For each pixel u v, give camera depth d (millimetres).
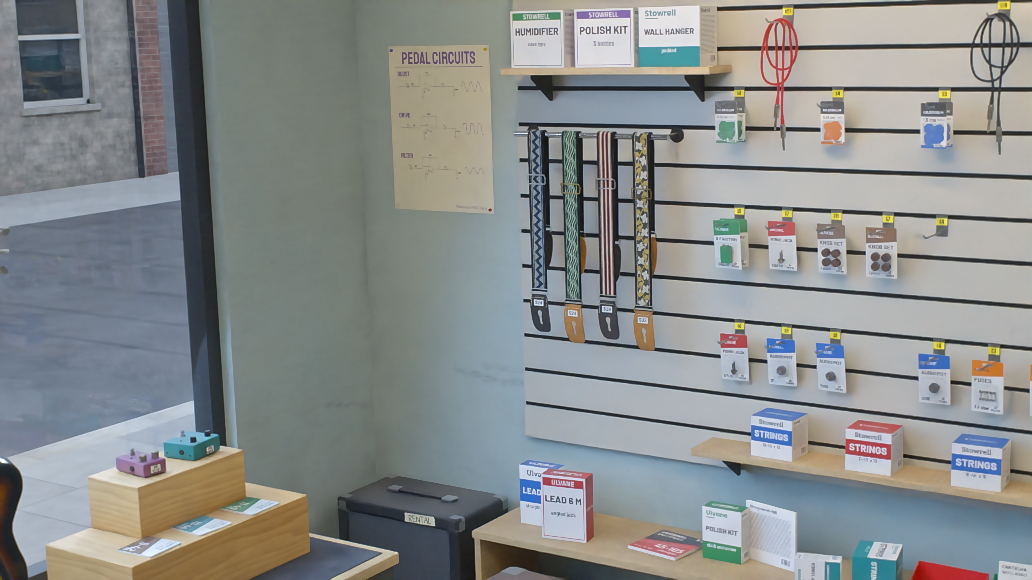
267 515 3764
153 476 3638
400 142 4440
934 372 3584
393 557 3885
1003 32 3338
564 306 4189
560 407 4259
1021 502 3419
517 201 4244
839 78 3633
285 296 4294
